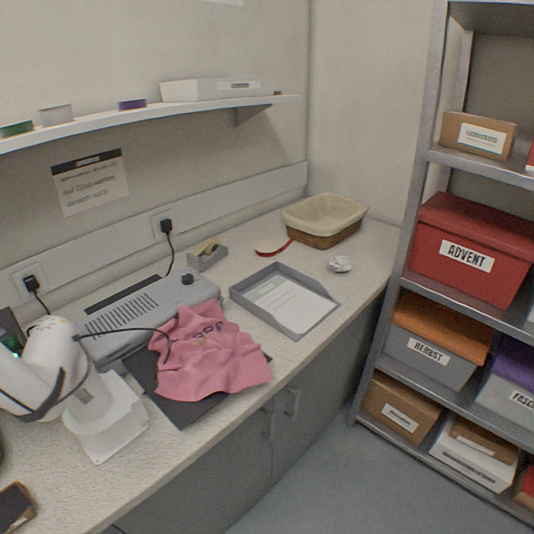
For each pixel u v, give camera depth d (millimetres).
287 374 681
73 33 608
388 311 1031
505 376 831
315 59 1221
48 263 792
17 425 531
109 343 620
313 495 1172
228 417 588
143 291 773
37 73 593
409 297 1171
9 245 700
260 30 999
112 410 509
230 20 899
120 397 535
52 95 642
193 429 563
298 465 1296
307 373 861
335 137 1334
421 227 888
